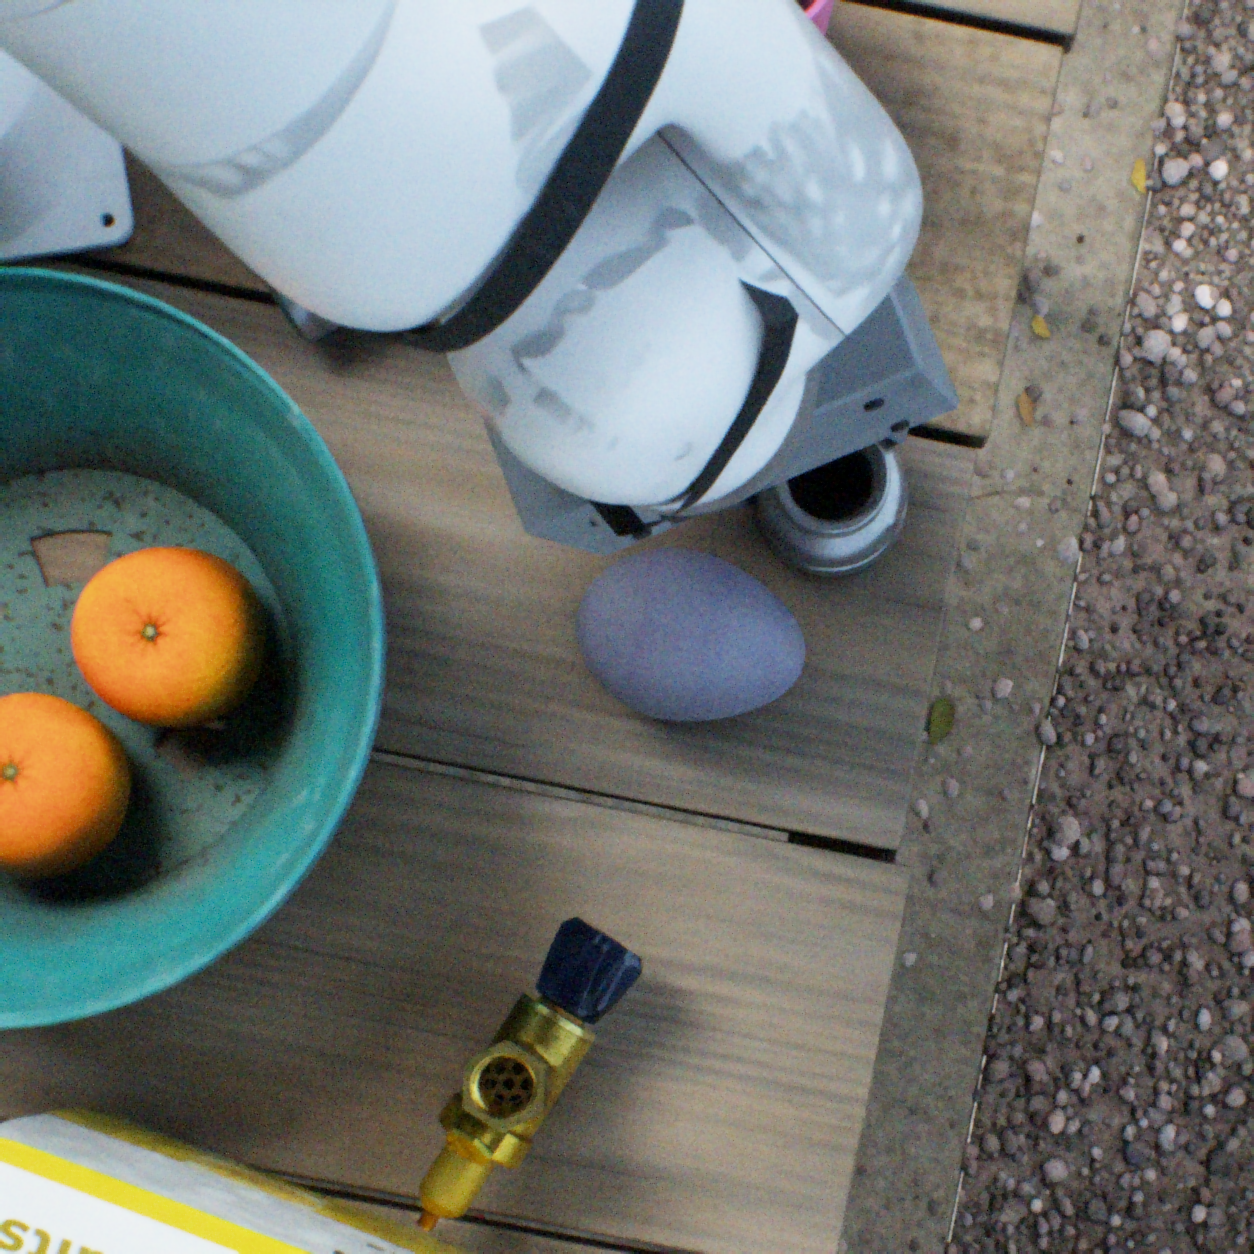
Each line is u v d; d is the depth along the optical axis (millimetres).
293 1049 902
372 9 503
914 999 1651
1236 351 1694
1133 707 1673
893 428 774
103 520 909
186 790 904
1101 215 1691
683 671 862
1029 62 938
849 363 715
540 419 608
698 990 910
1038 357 1683
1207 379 1692
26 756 855
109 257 918
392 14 507
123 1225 773
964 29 938
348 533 832
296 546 880
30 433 891
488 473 918
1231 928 1666
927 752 1662
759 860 914
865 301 629
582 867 911
